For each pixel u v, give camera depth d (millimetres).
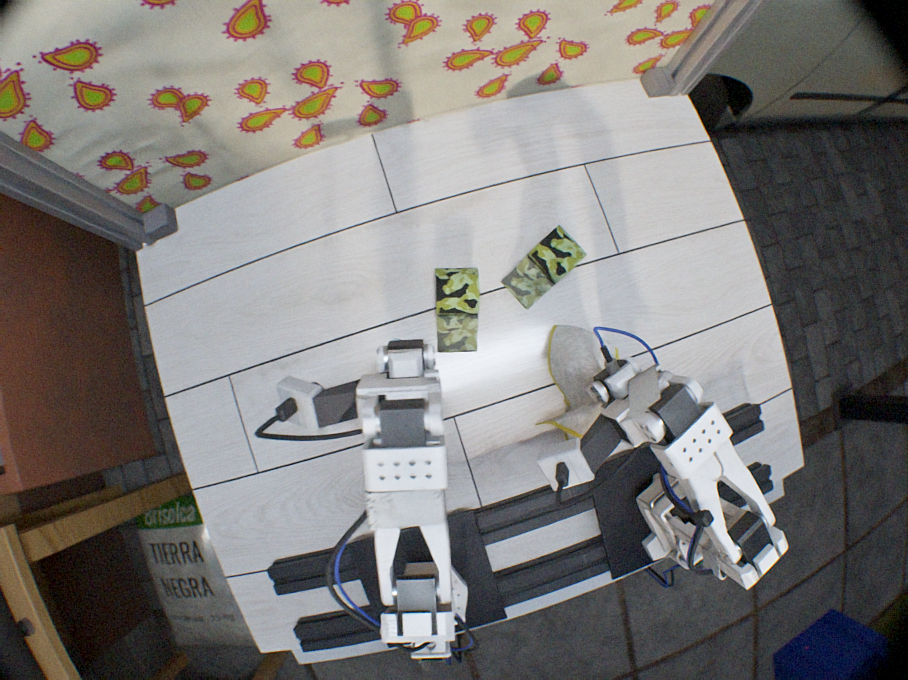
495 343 614
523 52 515
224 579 1186
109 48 283
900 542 1270
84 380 1035
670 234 621
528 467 606
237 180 623
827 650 1076
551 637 1274
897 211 1349
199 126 463
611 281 618
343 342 615
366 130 615
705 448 306
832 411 1307
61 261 1016
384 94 538
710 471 316
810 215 1343
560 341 582
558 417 505
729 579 1278
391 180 625
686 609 1274
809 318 1324
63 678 446
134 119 395
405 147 628
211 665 1266
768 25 546
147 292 619
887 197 1350
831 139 1361
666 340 614
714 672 1258
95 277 1178
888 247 1339
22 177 328
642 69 603
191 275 620
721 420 308
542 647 1272
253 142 544
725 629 1270
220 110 451
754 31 567
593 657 1268
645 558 553
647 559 553
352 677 1267
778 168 1351
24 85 259
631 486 558
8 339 765
